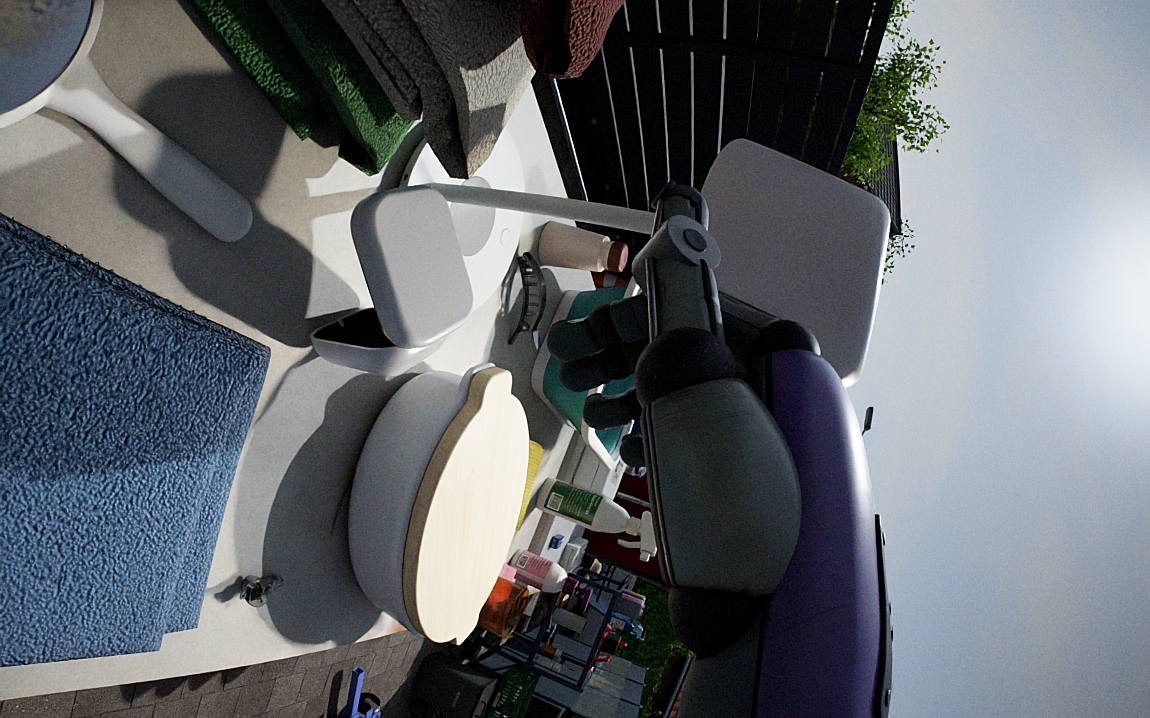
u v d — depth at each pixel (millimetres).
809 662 54
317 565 331
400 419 348
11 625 99
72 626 126
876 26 1105
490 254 445
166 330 172
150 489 170
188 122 163
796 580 62
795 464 74
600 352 158
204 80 162
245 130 194
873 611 60
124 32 117
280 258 244
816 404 81
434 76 187
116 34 114
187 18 140
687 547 71
